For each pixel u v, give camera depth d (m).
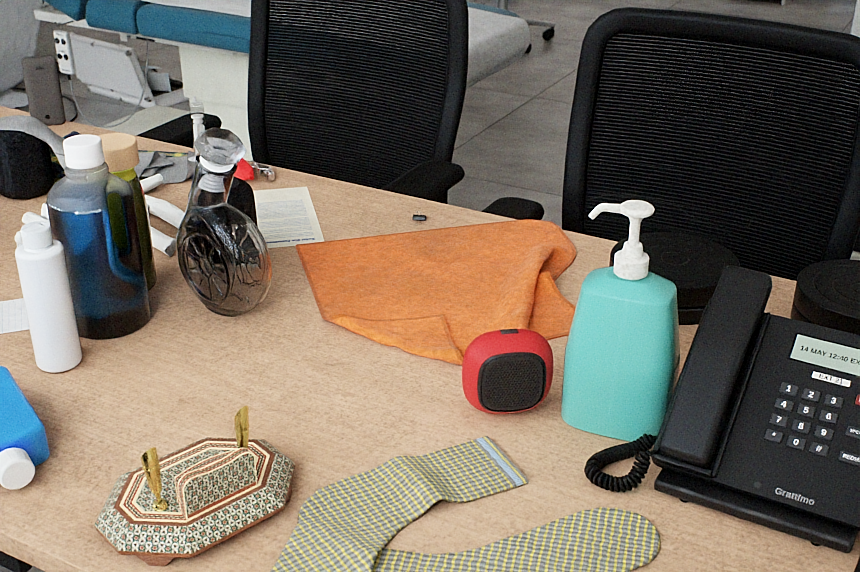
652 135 1.853
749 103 1.770
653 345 1.034
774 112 1.750
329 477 1.034
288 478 1.003
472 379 1.094
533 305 1.337
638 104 1.846
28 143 1.587
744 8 5.946
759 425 1.009
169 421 1.115
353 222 1.562
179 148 1.828
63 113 1.921
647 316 1.024
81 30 5.433
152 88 4.354
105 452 1.067
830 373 1.014
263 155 2.321
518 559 0.928
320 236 1.517
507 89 4.603
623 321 1.034
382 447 1.078
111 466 1.047
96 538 0.955
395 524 0.968
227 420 1.118
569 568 0.919
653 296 1.023
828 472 0.970
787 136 1.748
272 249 1.480
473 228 1.540
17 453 1.003
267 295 1.362
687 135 1.828
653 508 0.997
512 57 3.196
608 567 0.920
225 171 1.235
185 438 1.089
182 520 0.930
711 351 1.017
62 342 1.178
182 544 0.916
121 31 3.321
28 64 1.866
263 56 2.264
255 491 0.966
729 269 1.064
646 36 1.804
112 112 4.300
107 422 1.113
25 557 0.958
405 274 1.410
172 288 1.377
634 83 1.835
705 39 1.769
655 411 1.065
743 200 1.799
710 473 0.988
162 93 4.339
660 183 1.860
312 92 2.252
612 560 0.928
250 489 0.968
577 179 1.891
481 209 3.466
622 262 1.028
